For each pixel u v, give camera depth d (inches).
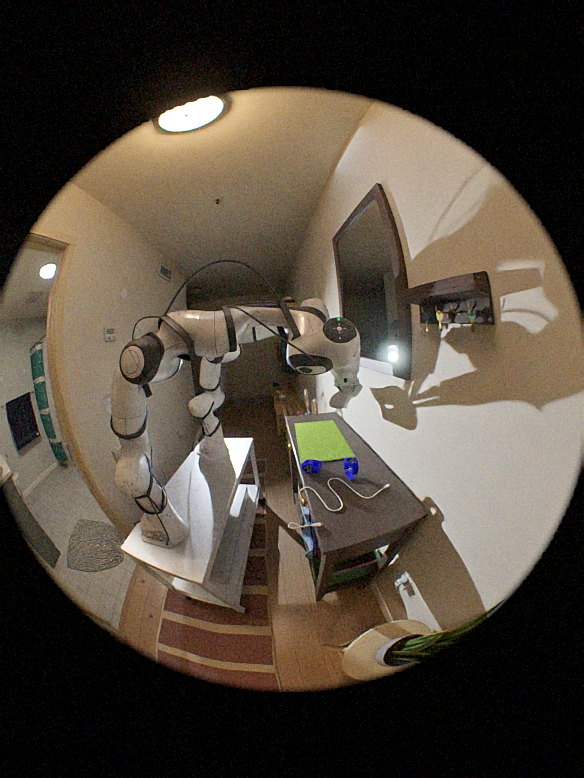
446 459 14.54
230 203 35.51
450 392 14.39
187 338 14.01
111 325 33.16
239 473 35.78
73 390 20.97
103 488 24.31
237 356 36.77
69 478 43.40
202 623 13.53
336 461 29.21
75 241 10.66
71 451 19.26
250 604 21.58
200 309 154.57
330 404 30.29
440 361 15.45
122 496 30.31
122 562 21.70
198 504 26.46
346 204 24.72
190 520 22.69
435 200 7.81
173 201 26.71
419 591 10.80
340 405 30.42
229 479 33.77
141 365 12.05
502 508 5.79
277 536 43.02
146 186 15.85
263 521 48.40
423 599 9.02
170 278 63.14
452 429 14.08
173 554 15.73
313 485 24.20
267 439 101.18
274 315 17.78
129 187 12.64
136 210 22.83
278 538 42.31
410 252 15.48
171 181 18.47
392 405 25.33
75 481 43.97
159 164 10.67
